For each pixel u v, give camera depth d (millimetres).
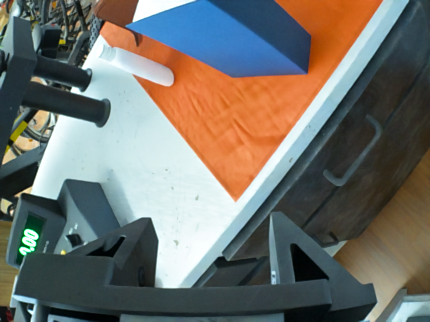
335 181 436
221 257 503
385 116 463
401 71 401
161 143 530
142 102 581
